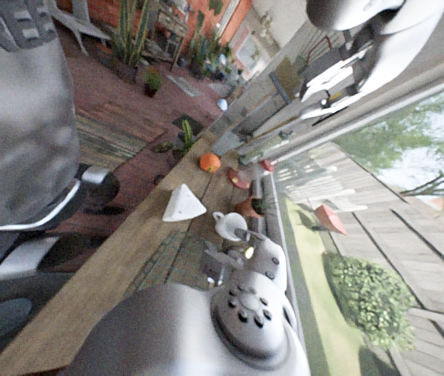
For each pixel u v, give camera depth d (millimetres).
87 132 951
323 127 565
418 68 401
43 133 85
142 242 232
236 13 4100
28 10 58
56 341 138
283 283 103
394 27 98
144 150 1192
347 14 84
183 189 278
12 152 73
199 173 432
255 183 635
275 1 3184
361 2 78
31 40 60
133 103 1437
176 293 64
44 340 134
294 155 693
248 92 1150
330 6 83
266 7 3787
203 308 63
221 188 464
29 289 499
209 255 142
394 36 107
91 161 866
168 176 345
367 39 121
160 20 1595
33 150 86
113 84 1400
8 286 477
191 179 393
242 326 54
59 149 115
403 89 416
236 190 520
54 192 153
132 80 1591
